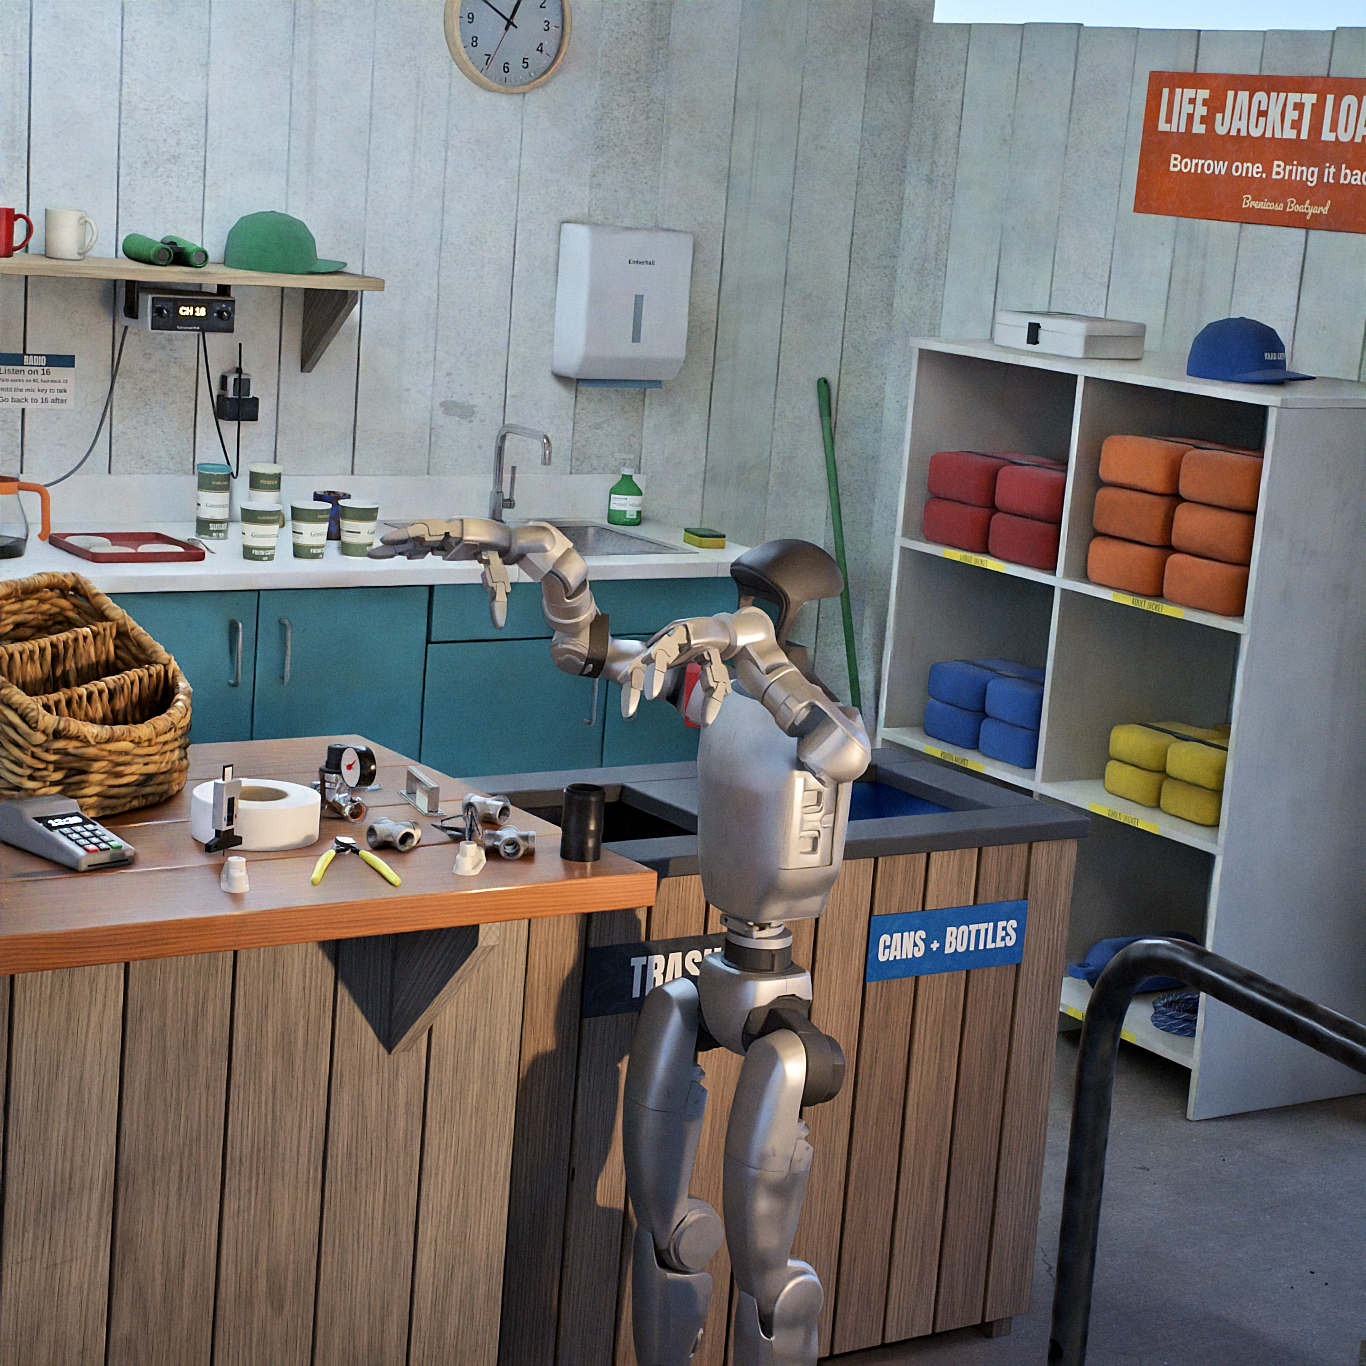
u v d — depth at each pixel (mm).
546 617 3744
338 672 5779
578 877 3523
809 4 6818
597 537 6593
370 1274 3759
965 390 6337
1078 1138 2236
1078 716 6002
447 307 6441
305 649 5726
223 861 3473
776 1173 3656
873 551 7239
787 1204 3683
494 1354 3898
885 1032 4279
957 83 6893
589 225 6521
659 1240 3898
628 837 4475
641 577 6129
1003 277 6785
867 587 7266
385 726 5865
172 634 5559
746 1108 3660
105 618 3853
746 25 6729
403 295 6374
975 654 6514
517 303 6541
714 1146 4140
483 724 5996
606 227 6497
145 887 3335
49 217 5761
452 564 5902
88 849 3384
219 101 6045
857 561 7245
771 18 6764
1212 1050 5654
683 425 6862
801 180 6906
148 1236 3562
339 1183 3703
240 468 6241
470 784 4310
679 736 6285
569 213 6568
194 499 6173
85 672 3777
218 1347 3652
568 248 6528
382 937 3661
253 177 6121
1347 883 5771
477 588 5921
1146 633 6060
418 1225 3788
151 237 6021
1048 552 5955
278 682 5701
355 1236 3733
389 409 6413
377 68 6229
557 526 6544
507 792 4285
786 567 3610
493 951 3761
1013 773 6056
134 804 3654
